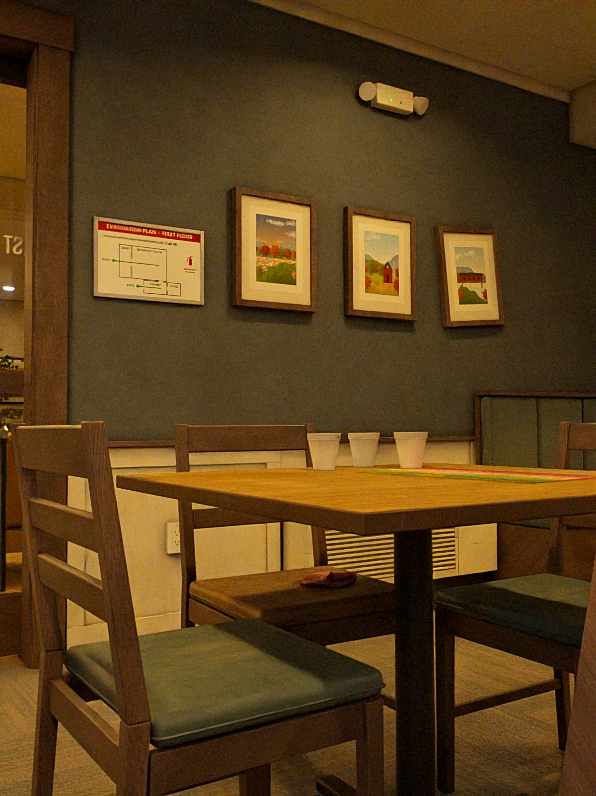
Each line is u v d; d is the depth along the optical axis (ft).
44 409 9.206
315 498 3.607
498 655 9.446
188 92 10.436
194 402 10.296
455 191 12.936
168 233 10.178
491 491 3.929
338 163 11.695
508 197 13.596
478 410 12.741
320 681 3.838
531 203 13.900
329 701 3.825
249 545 10.625
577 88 14.376
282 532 10.922
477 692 8.142
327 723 3.830
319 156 11.518
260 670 3.998
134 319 9.906
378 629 5.844
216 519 6.652
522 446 12.903
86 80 9.705
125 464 9.722
